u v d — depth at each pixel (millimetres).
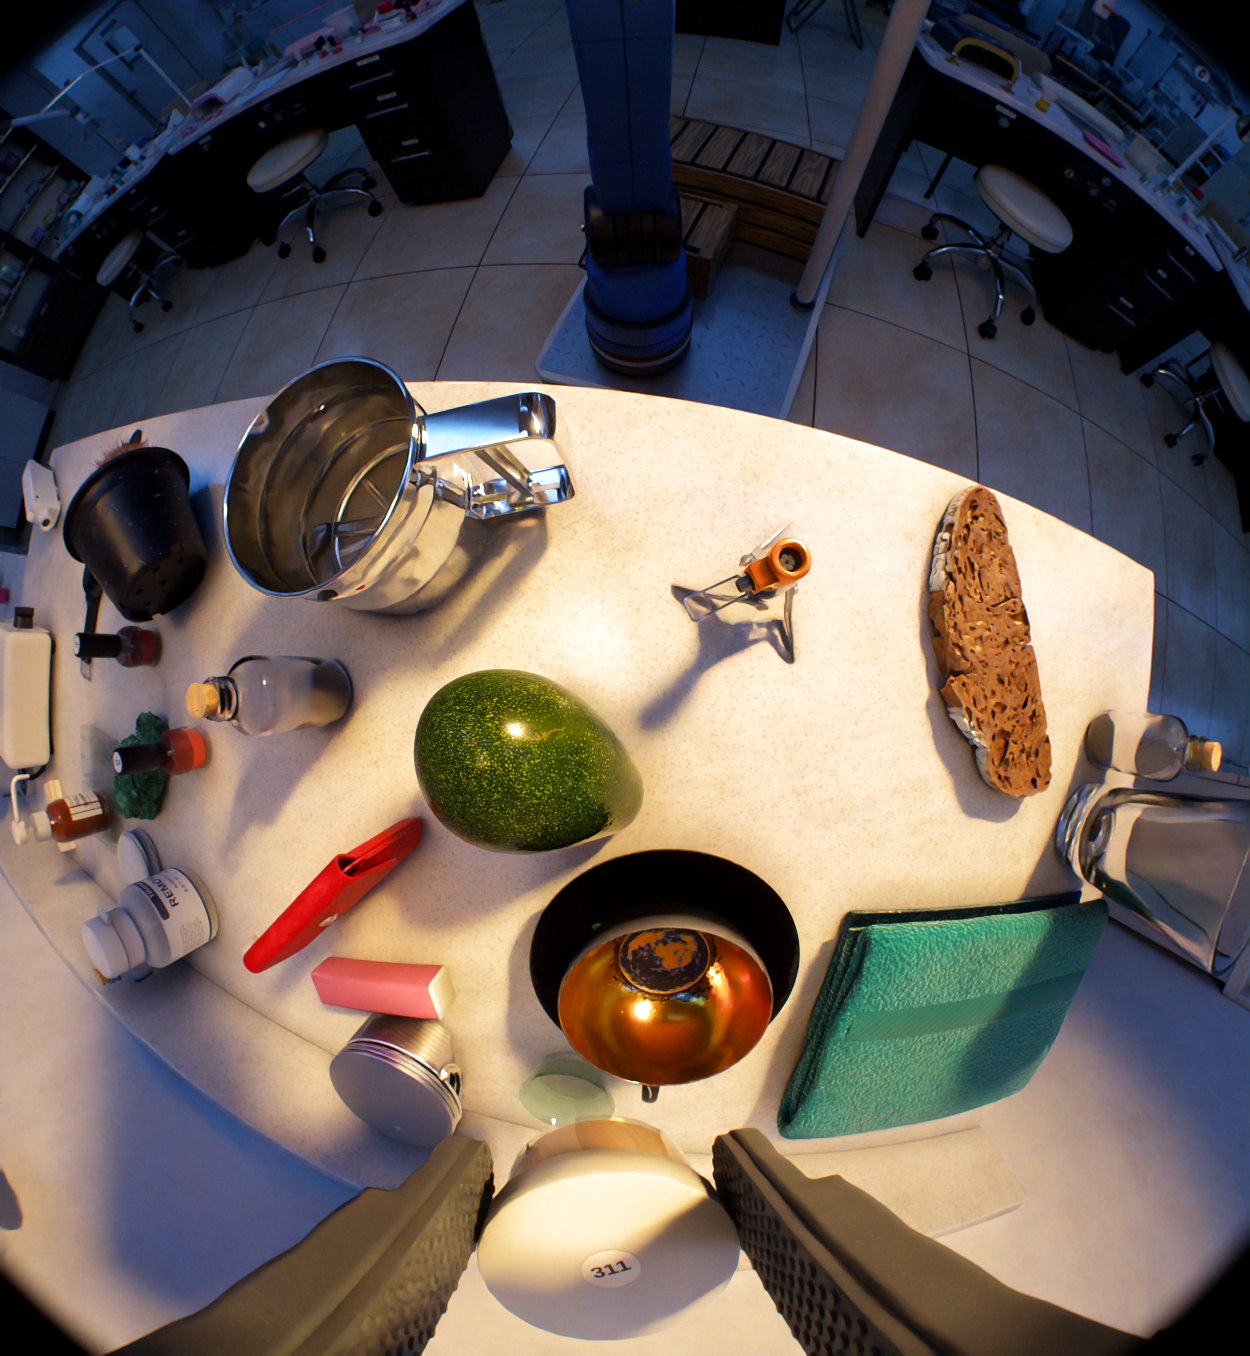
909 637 228
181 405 1281
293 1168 153
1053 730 219
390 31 414
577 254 1146
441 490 184
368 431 219
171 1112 138
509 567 244
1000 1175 153
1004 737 213
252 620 259
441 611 247
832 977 223
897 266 1062
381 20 365
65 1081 93
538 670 243
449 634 247
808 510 232
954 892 225
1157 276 472
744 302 844
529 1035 246
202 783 265
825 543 231
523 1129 243
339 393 181
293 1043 251
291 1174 148
